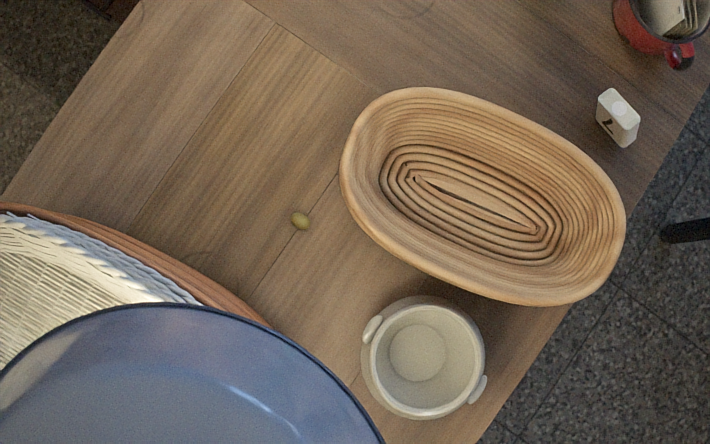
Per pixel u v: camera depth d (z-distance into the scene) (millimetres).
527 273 990
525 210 1014
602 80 1085
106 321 583
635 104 1083
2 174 2067
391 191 1017
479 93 1084
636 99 1084
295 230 1072
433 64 1086
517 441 2025
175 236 1072
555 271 989
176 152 1079
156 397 511
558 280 964
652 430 2025
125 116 1082
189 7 1091
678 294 2048
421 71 1086
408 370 1053
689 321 2043
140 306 596
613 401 2031
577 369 2036
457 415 1057
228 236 1072
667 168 2068
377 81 1085
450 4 1091
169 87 1084
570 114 1082
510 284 948
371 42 1088
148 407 510
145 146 1079
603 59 1087
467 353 1019
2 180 2066
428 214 1014
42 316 751
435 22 1090
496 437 2025
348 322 1065
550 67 1086
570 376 2035
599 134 1081
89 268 711
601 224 958
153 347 540
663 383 2033
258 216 1073
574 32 1089
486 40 1088
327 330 1064
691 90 1085
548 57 1087
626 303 2047
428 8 1091
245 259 1070
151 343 545
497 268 990
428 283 1068
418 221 1013
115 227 1072
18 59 2086
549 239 1012
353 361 1062
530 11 1091
